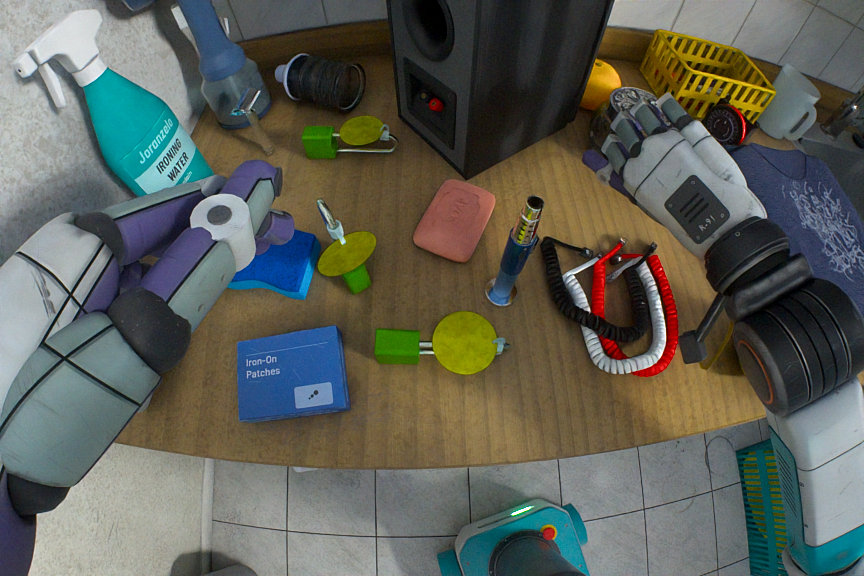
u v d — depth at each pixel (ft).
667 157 0.715
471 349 0.950
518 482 3.427
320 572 3.073
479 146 1.229
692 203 0.697
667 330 1.057
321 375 0.989
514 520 2.691
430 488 3.447
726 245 0.628
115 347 0.203
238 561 3.094
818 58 1.415
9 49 0.565
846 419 0.433
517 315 1.124
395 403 1.024
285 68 1.461
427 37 1.040
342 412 1.016
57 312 0.186
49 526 1.430
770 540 2.484
